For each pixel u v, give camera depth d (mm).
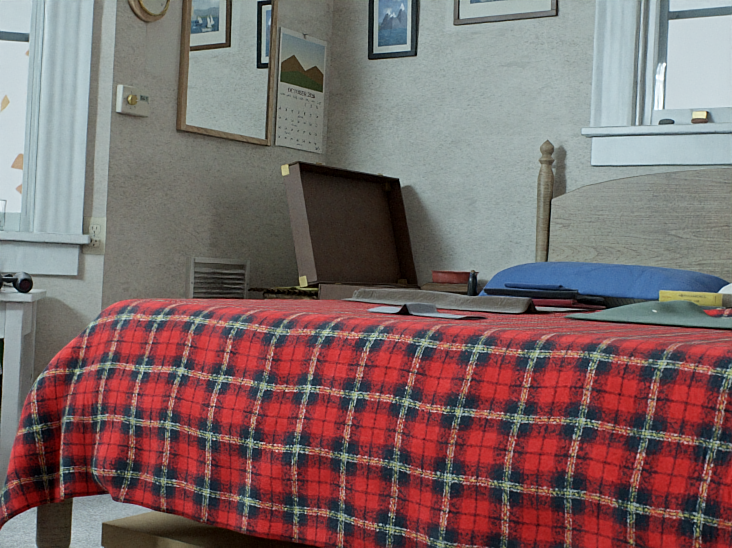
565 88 3686
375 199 3933
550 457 1431
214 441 1754
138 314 1937
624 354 1437
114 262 3380
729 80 3422
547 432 1445
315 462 1639
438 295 2436
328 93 4244
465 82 3905
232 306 1930
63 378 1966
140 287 3474
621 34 3561
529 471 1442
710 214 3330
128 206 3417
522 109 3775
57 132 3296
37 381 1985
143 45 3438
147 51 3453
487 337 1561
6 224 3319
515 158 3786
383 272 3871
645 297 2912
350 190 3813
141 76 3437
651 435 1370
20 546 2430
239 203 3846
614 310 2184
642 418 1384
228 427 1740
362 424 1602
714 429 1334
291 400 1687
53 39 3289
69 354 1982
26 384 3221
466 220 3890
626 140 3543
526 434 1461
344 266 3682
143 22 3433
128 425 1859
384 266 3885
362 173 3785
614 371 1425
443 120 3953
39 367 3313
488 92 3852
